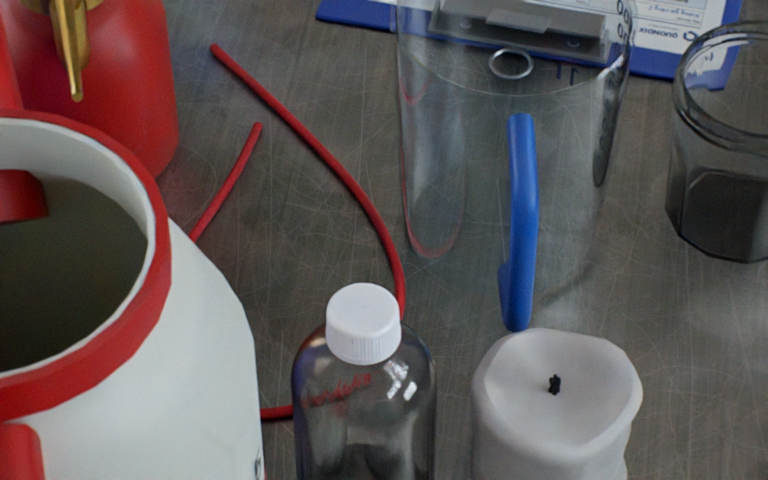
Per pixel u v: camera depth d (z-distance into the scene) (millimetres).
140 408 655
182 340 671
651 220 1028
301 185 1045
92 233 777
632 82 1094
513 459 861
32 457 630
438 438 939
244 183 1046
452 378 962
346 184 1042
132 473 657
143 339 651
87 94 975
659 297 995
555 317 987
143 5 994
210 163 1056
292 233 1023
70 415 643
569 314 988
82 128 692
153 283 646
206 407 678
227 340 697
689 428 942
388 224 1027
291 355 972
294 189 1043
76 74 818
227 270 1007
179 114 1079
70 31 853
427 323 984
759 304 992
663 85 1093
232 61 1099
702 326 983
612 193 1041
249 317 987
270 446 936
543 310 989
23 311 814
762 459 931
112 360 639
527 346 886
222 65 1104
